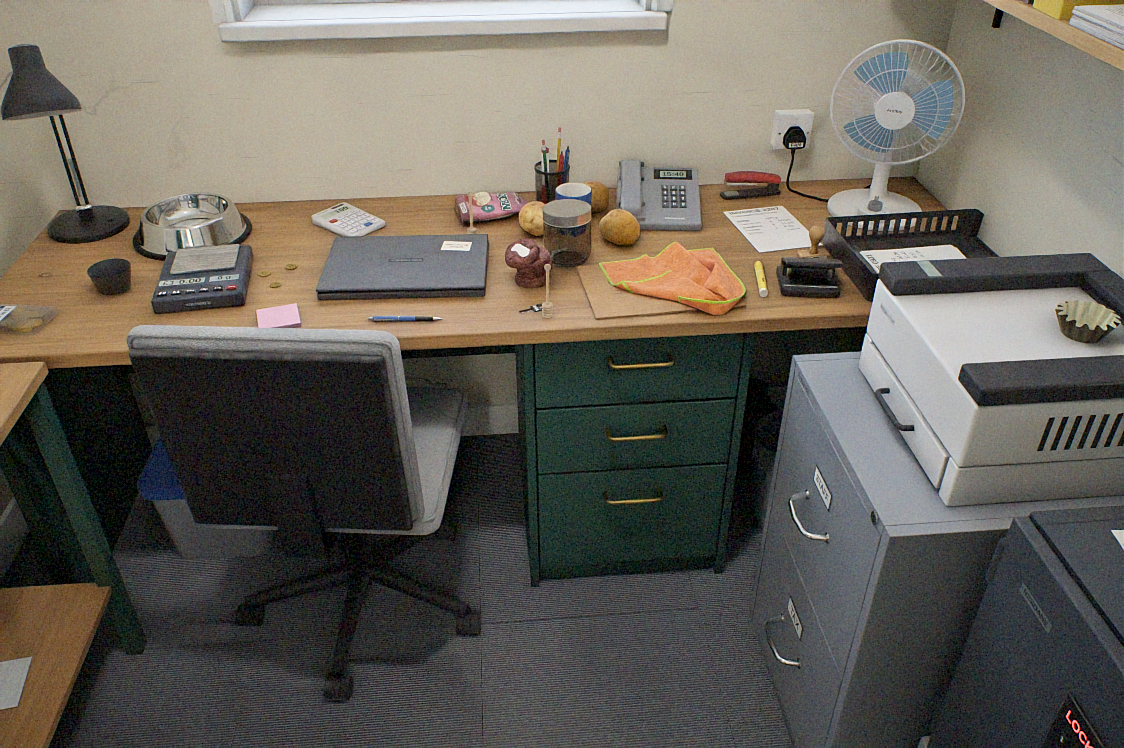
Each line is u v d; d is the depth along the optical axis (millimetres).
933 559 1339
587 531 2067
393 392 1461
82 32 1940
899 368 1482
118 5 1917
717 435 1941
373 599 2129
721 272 1788
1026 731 1180
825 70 2131
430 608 2106
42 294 1822
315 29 1941
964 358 1346
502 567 2209
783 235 2024
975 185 2032
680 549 2127
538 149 2177
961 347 1370
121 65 1985
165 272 1829
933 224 2070
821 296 1797
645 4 2011
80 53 1964
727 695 1911
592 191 2078
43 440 1659
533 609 2102
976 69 2003
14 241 2190
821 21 2066
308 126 2097
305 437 1497
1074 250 1700
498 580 2175
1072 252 1706
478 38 2020
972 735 1320
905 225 1985
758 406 2444
